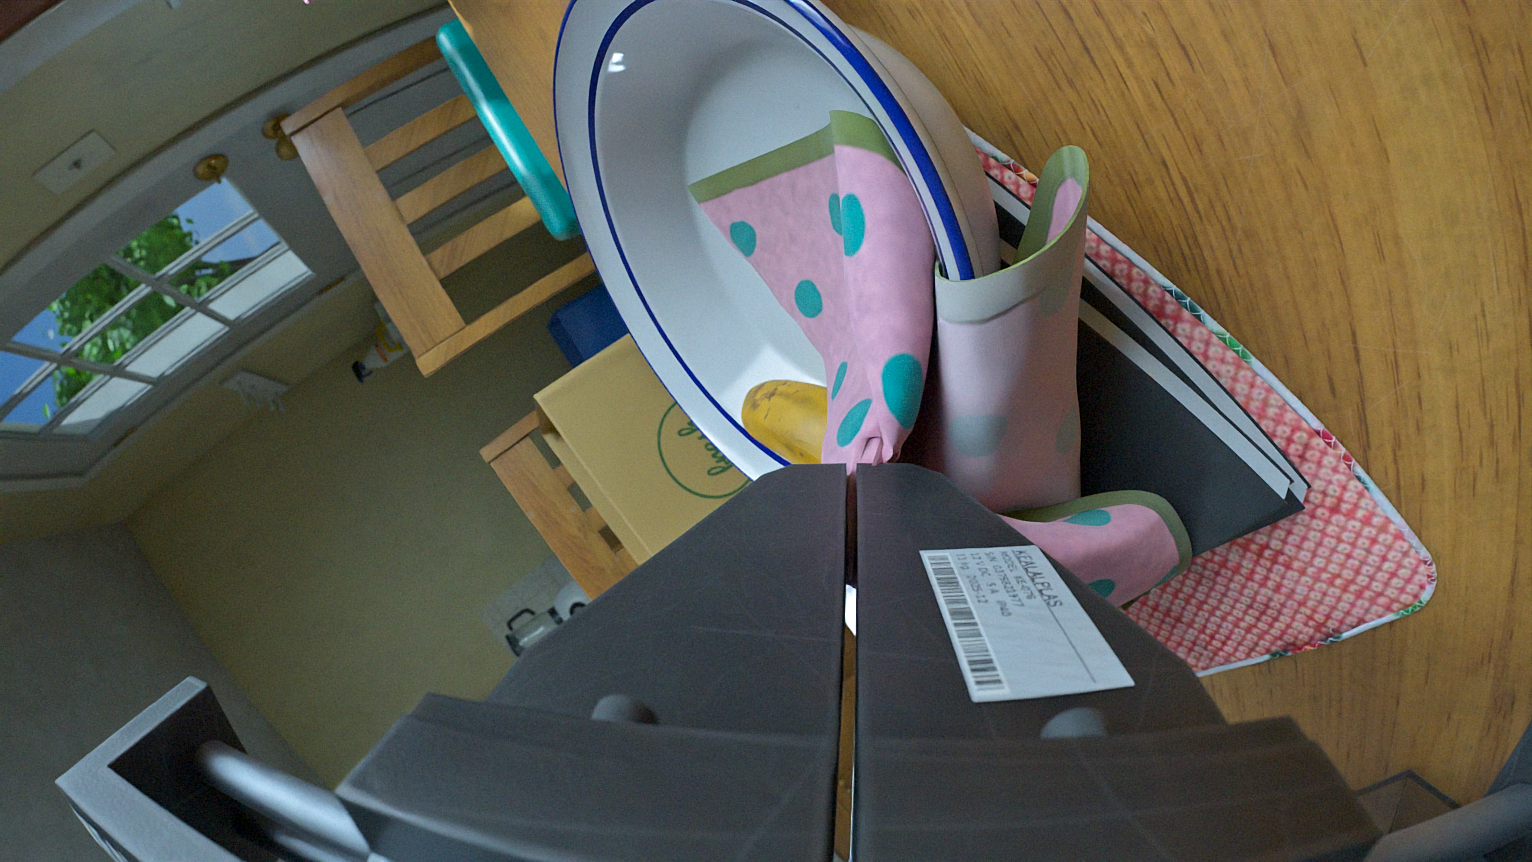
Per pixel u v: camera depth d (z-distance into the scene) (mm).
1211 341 126
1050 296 94
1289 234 97
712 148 191
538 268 2476
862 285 107
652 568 75
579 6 134
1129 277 136
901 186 105
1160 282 128
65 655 1011
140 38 423
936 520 83
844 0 150
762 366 233
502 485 2370
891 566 71
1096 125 120
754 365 234
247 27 547
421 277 711
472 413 2330
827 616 62
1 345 563
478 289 2359
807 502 91
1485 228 61
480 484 2330
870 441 111
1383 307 86
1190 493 132
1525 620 74
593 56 155
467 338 739
